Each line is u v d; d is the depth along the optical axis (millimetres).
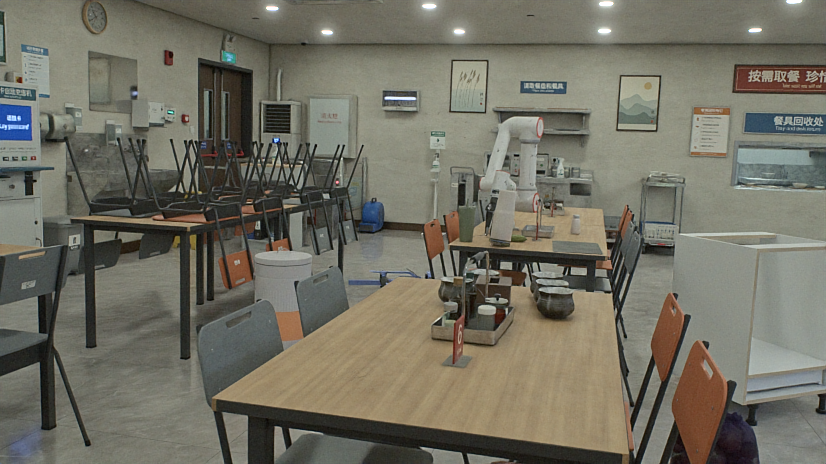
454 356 1541
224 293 5570
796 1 6153
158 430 2955
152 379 3565
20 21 5787
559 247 3428
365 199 10035
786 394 3317
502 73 9372
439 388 1404
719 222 8906
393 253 7858
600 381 1479
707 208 8923
